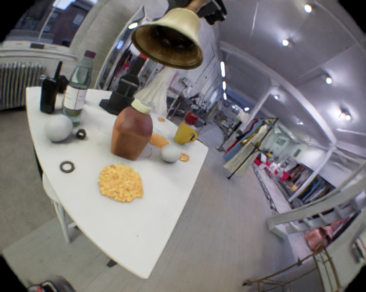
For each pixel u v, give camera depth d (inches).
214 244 38.39
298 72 98.24
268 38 85.02
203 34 113.94
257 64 147.89
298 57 75.89
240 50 149.82
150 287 16.41
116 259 4.40
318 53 46.28
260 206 90.07
